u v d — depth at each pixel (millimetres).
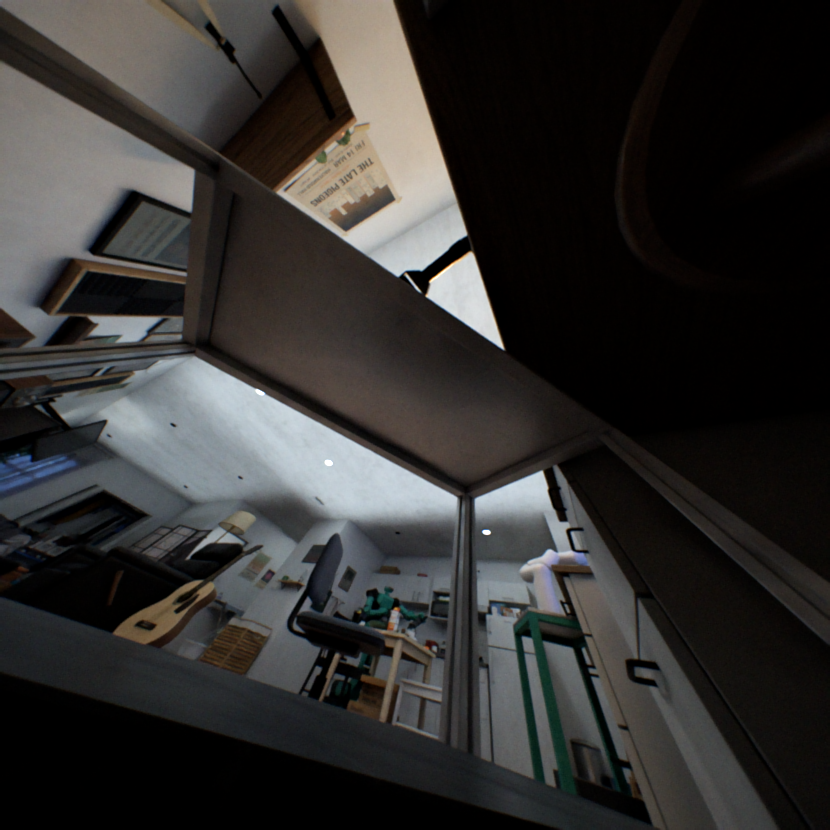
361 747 76
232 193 395
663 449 510
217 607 4392
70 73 223
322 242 386
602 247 391
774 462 401
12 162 618
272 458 4054
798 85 147
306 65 596
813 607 190
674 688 286
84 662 65
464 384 527
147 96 588
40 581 1485
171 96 604
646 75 163
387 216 1478
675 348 457
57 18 445
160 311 1550
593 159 338
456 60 311
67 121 581
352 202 1233
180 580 1827
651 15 267
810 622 186
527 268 429
